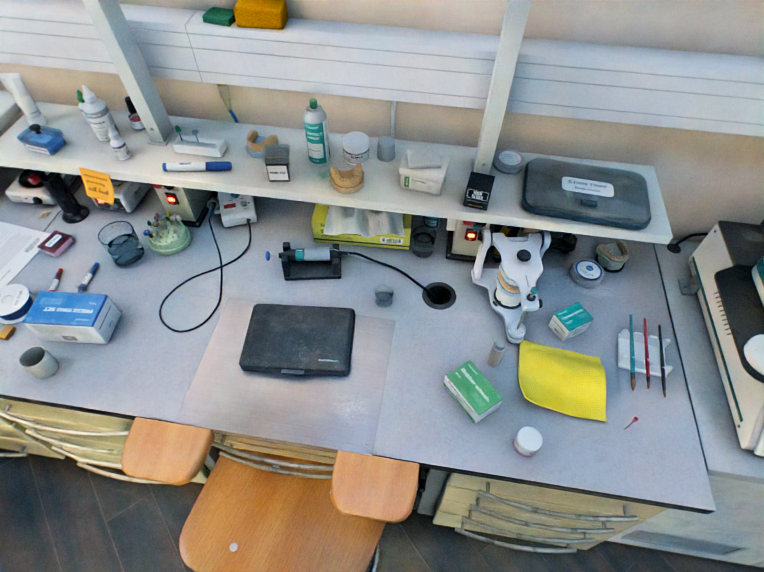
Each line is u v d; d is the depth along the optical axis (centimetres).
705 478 82.9
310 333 96.3
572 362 93.7
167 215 112.4
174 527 152.5
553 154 104.9
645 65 81.7
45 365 91.2
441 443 86.2
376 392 91.9
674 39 83.2
